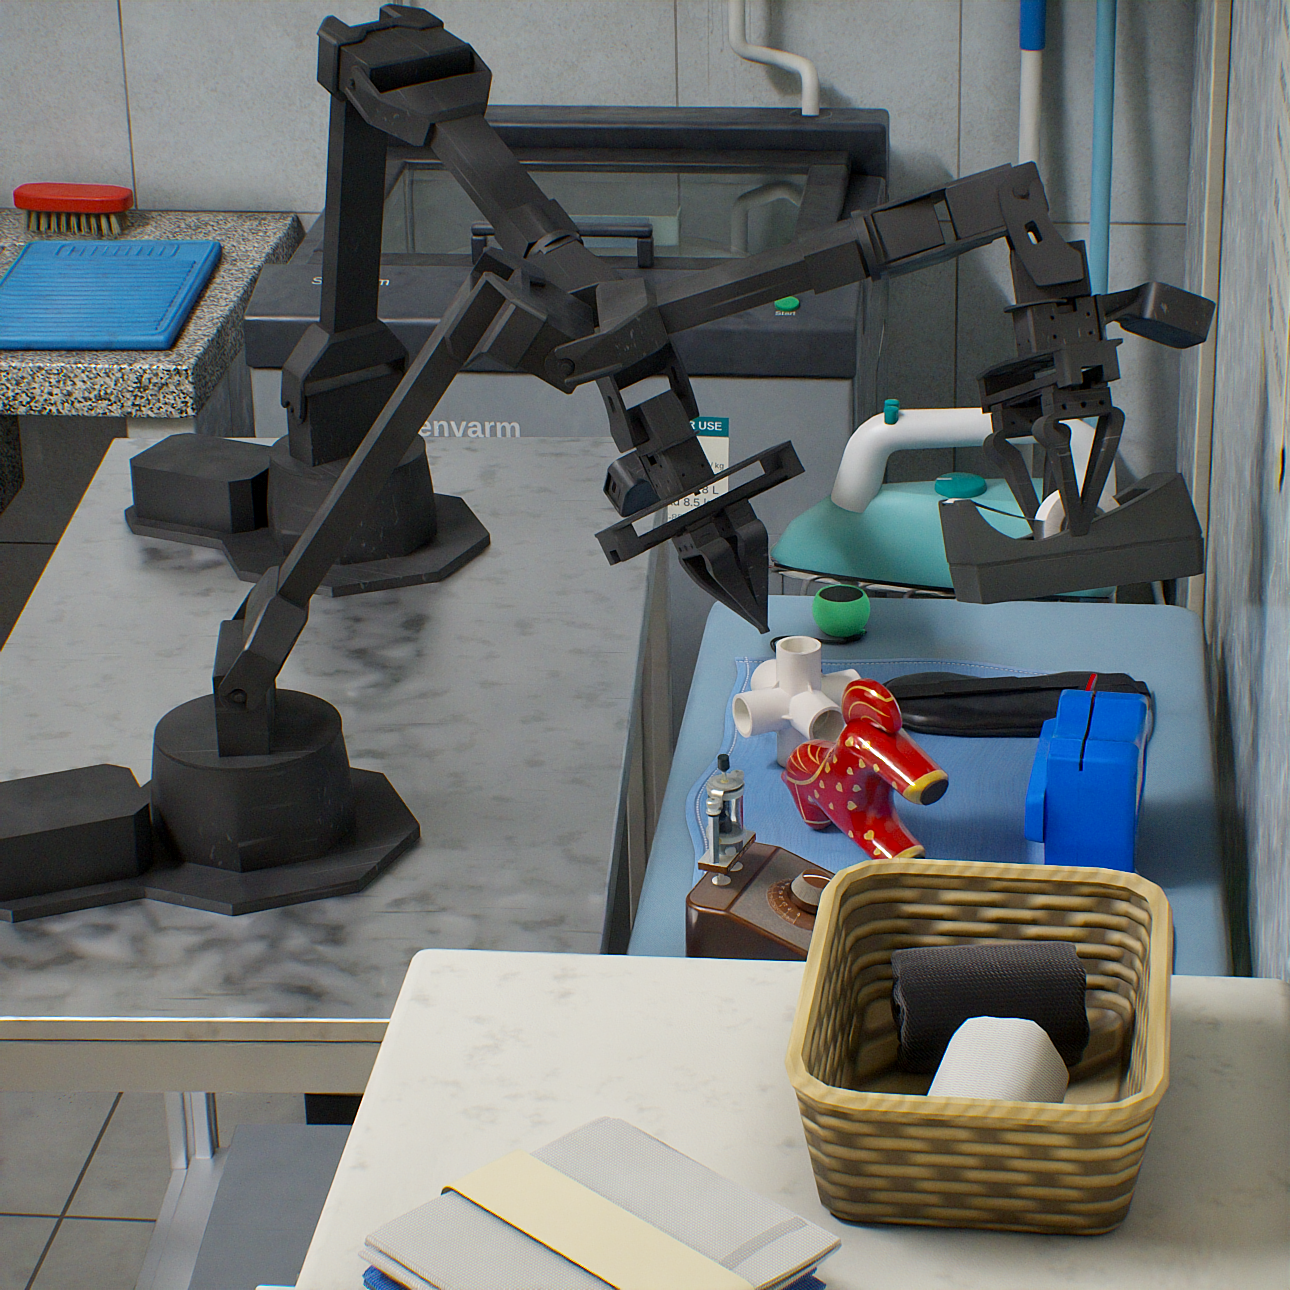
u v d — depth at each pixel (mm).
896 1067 1646
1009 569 2153
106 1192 3523
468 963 1755
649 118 3625
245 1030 2131
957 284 3793
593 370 2172
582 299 2255
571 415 3205
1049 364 2212
